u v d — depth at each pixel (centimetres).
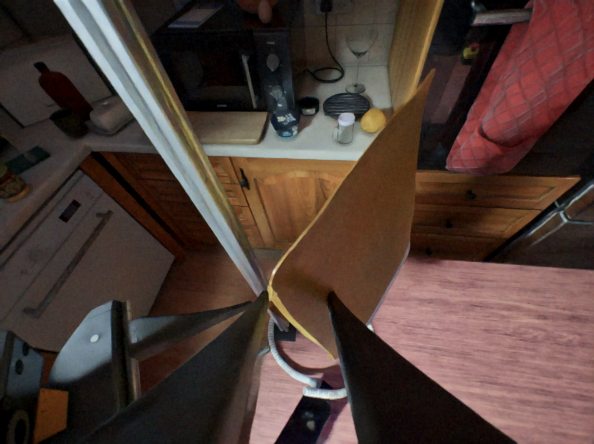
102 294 109.6
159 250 143.0
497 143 66.5
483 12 47.2
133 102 13.3
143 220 129.6
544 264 112.1
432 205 100.8
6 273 77.0
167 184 113.1
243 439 113.0
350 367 7.8
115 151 97.0
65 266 93.8
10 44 119.3
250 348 8.6
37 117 105.5
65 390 17.7
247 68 80.1
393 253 19.5
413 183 18.8
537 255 107.1
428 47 61.0
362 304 17.9
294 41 84.0
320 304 13.2
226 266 163.0
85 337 19.9
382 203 15.4
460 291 65.5
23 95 100.8
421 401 5.9
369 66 114.2
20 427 13.0
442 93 65.1
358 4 97.8
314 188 102.2
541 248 102.6
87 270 102.2
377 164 13.0
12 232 76.4
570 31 45.9
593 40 46.6
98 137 97.4
